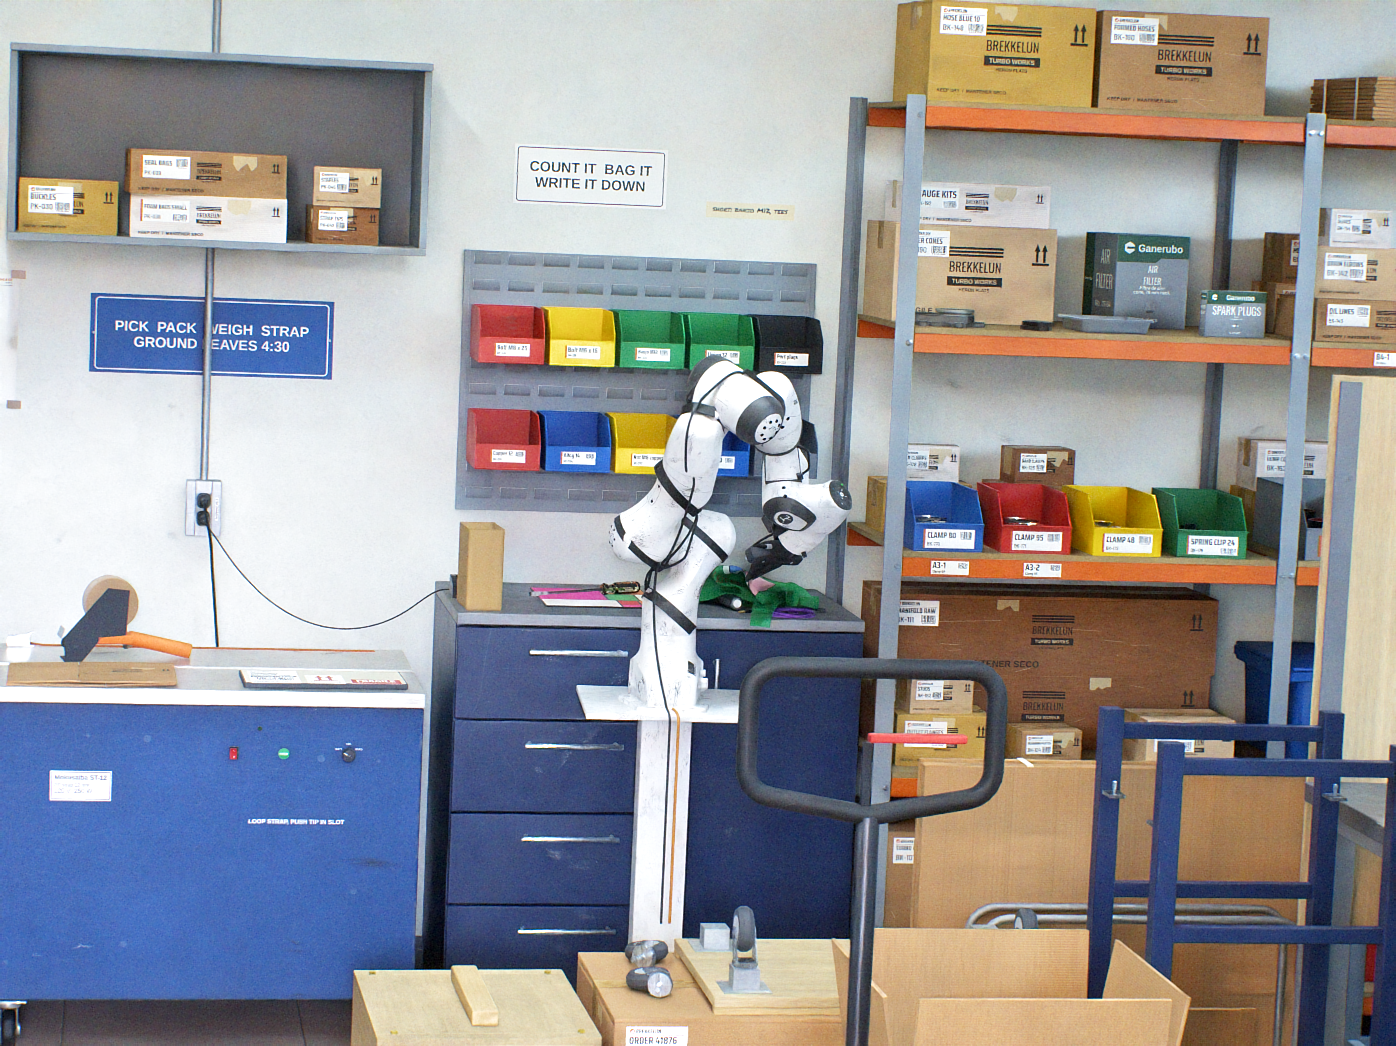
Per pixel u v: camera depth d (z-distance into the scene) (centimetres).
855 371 738.5
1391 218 708.7
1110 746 550.3
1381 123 694.4
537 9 717.6
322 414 719.7
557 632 682.1
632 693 661.6
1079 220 743.2
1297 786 609.3
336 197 693.8
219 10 704.3
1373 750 587.0
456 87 716.6
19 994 661.7
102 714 658.2
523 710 682.8
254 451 718.2
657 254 728.1
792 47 727.9
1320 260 704.9
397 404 722.2
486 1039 525.5
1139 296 722.6
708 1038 533.2
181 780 662.3
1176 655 731.7
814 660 438.4
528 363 704.3
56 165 701.1
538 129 720.6
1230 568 699.8
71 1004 703.4
